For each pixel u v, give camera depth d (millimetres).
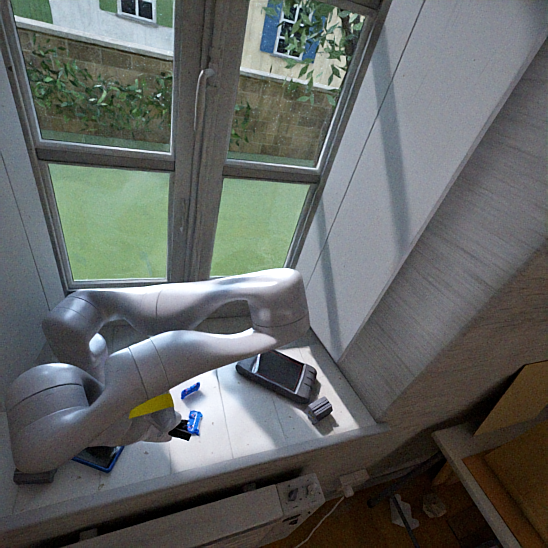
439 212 655
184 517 784
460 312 642
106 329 936
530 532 869
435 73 513
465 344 678
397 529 1401
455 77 487
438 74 509
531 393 1043
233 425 797
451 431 1064
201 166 668
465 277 624
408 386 780
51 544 759
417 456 1419
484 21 445
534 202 513
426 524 1442
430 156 537
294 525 998
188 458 716
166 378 365
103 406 323
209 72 539
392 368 817
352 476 1224
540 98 491
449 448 1014
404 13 548
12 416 306
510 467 934
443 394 882
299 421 843
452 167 507
